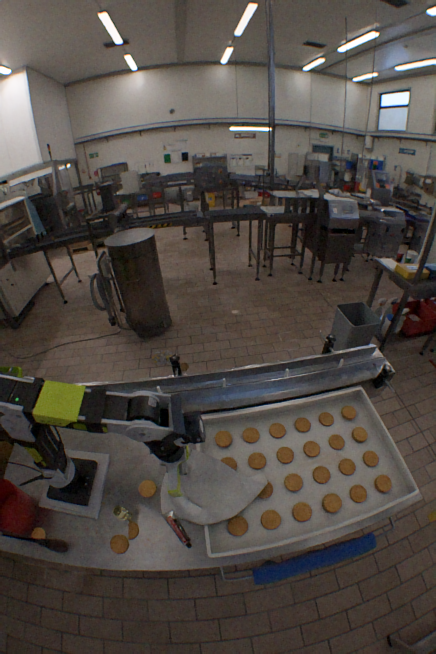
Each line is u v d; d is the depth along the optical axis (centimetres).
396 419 156.6
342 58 437.4
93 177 741.7
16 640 45.3
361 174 617.9
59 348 242.1
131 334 255.5
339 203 259.6
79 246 476.2
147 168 756.9
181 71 560.3
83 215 760.7
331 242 283.6
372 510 49.3
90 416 33.9
